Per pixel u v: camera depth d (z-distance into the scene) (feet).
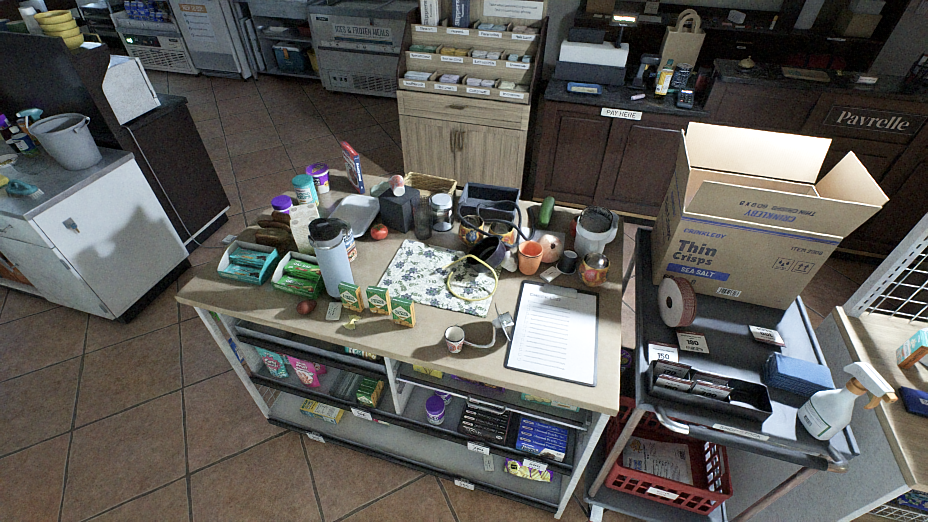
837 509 3.468
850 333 3.752
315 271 4.154
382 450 5.435
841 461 3.002
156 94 8.182
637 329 4.016
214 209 9.300
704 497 4.574
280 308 3.974
